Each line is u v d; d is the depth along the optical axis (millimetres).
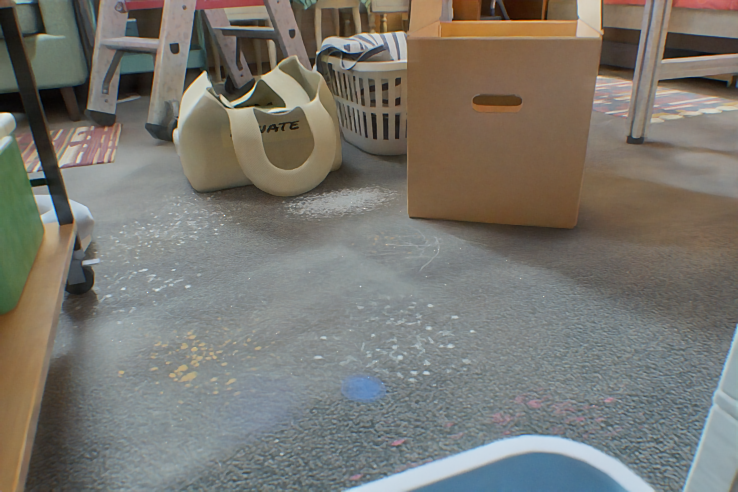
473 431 572
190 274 906
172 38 1610
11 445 411
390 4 2551
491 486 361
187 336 744
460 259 926
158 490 514
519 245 968
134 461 547
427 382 645
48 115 2153
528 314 769
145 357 704
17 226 649
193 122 1186
